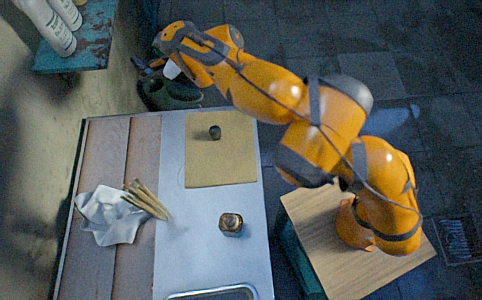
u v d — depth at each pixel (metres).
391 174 0.533
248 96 0.547
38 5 0.771
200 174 1.043
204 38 0.653
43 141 0.908
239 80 0.569
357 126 0.545
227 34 0.795
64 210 0.981
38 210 0.863
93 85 1.241
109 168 1.040
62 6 0.878
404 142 1.998
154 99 1.752
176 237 0.951
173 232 0.958
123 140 1.089
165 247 0.936
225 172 1.051
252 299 0.878
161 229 0.960
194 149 1.084
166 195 1.009
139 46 1.845
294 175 0.522
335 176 0.543
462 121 2.095
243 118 1.151
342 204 1.083
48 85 0.953
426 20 2.531
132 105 1.656
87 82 1.194
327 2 2.565
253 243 0.955
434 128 2.058
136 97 1.727
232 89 0.585
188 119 1.137
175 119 1.140
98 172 1.032
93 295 0.868
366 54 2.323
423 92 2.190
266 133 1.977
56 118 0.980
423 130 2.047
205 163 1.062
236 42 0.809
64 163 1.002
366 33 2.426
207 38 0.649
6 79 0.787
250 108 0.555
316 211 1.077
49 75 0.962
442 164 1.940
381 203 0.599
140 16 1.911
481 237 1.741
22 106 0.835
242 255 0.938
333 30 2.421
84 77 1.175
